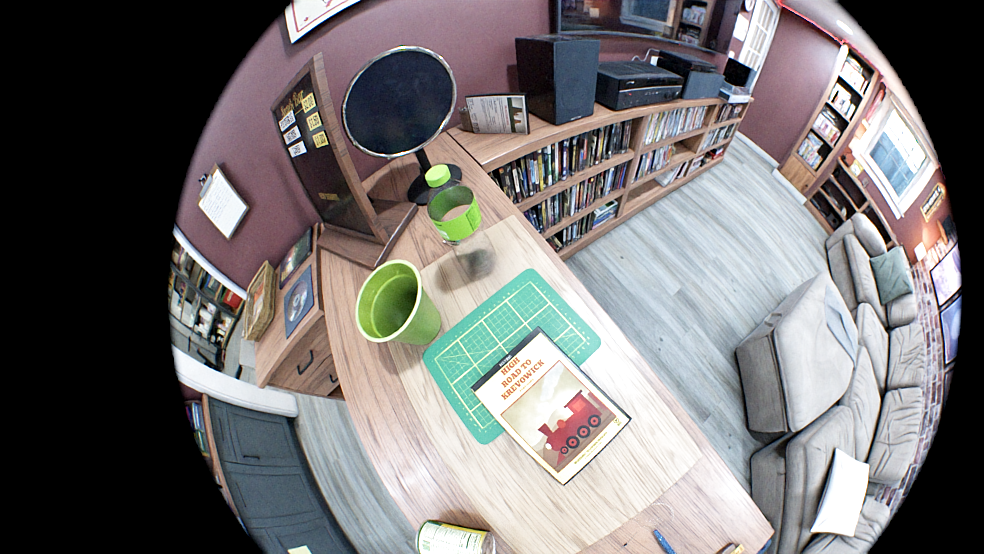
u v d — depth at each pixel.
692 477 0.281
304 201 0.425
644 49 0.761
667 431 0.303
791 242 1.531
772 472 0.664
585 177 0.909
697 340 1.185
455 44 0.413
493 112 0.554
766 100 1.558
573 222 1.124
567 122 0.652
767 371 0.847
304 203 0.428
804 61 0.746
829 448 0.453
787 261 1.438
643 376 0.340
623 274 1.339
